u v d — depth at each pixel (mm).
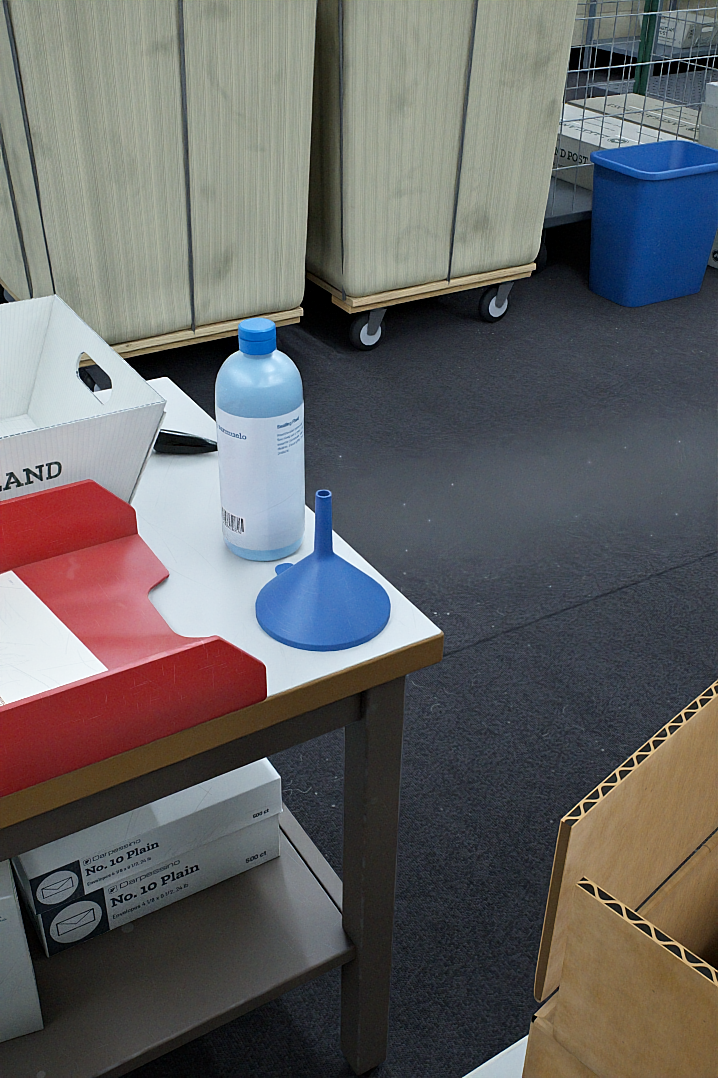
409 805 1556
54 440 930
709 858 351
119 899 1094
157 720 780
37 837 816
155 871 1102
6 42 2141
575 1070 292
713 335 3003
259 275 2552
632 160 3179
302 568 892
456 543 2120
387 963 1128
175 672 768
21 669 839
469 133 2647
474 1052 1247
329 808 1549
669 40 5858
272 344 896
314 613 878
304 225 2542
